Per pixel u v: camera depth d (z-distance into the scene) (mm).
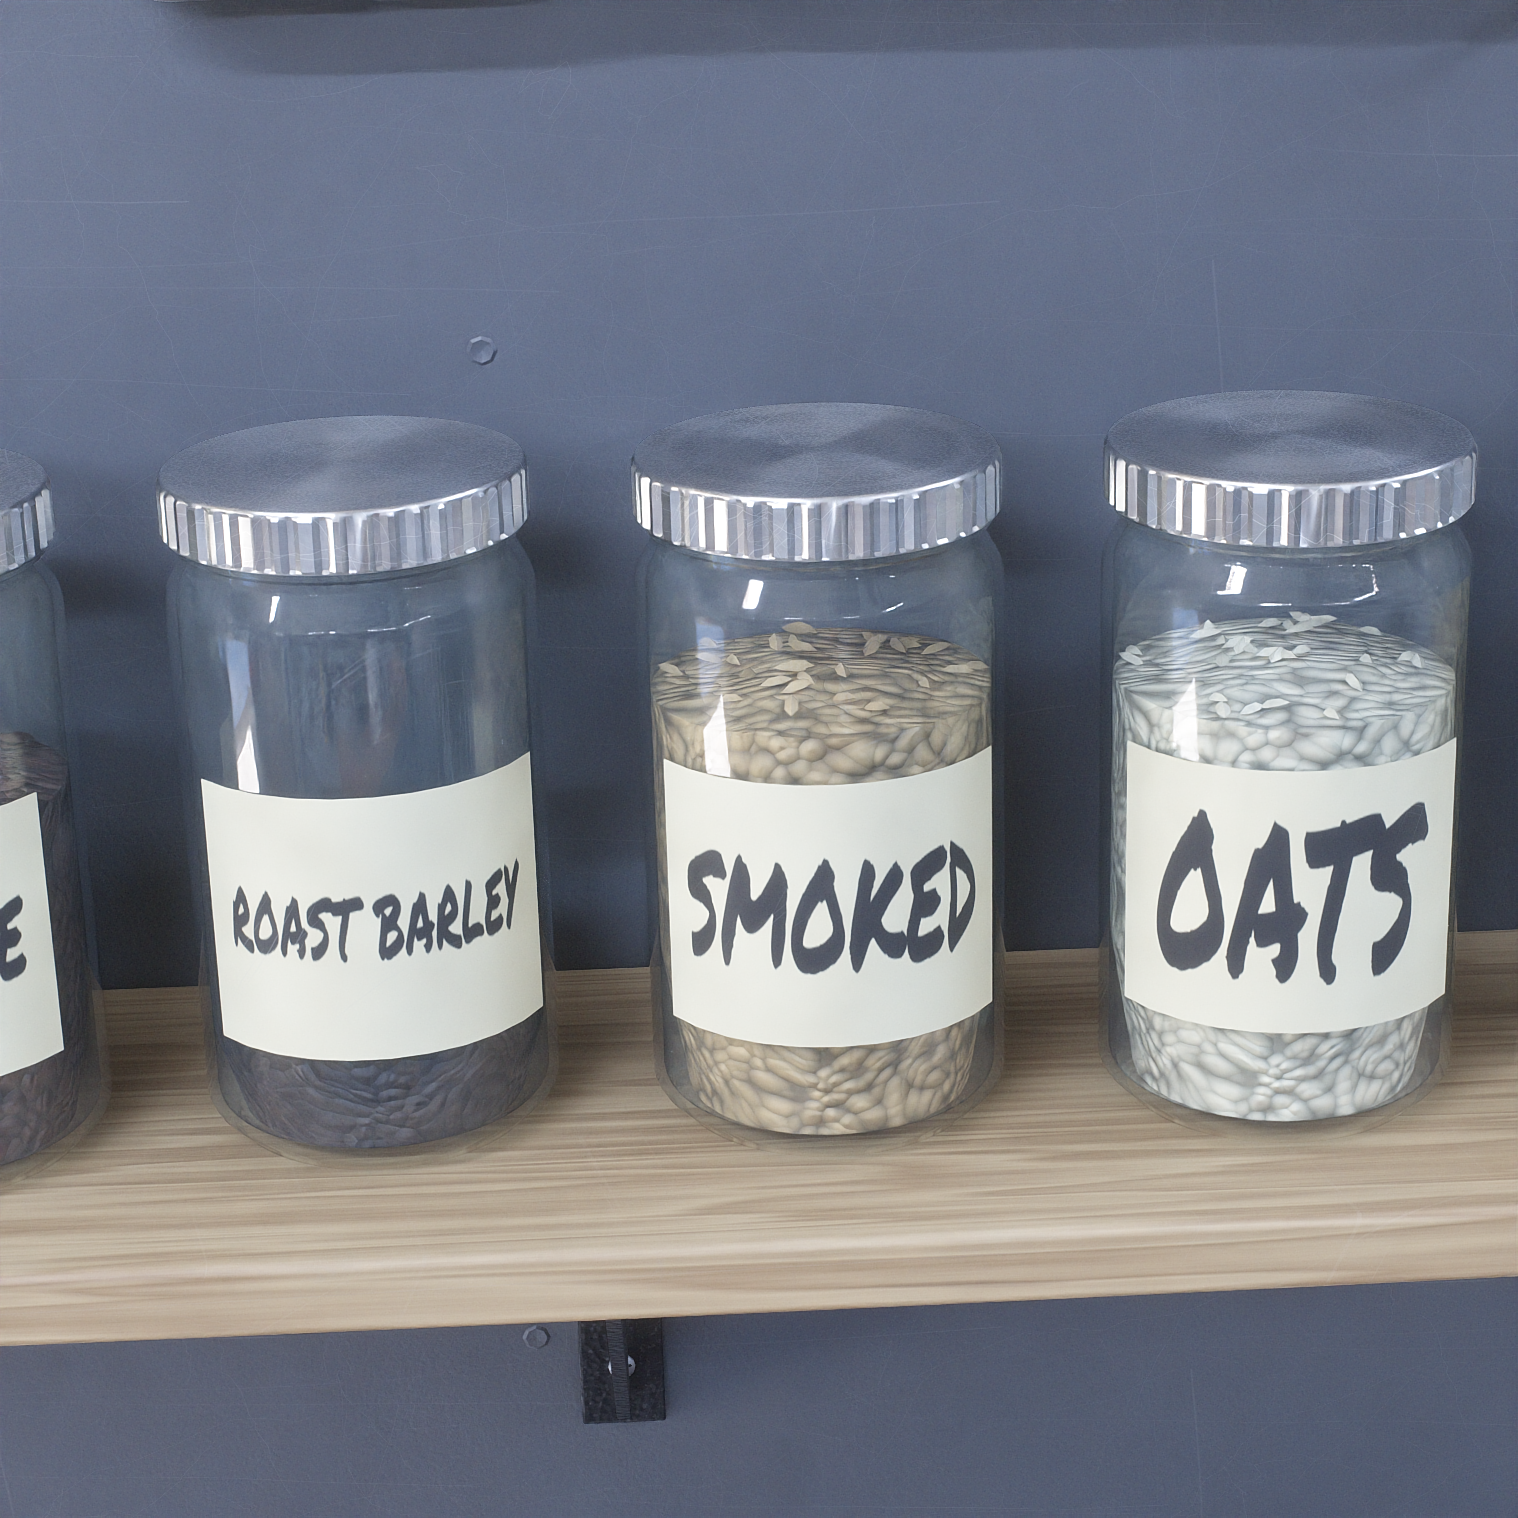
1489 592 962
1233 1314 1038
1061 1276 836
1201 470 819
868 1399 1042
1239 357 936
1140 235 923
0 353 919
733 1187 857
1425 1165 858
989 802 855
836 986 846
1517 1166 856
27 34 891
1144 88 909
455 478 829
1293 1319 1039
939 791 838
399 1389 1033
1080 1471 1054
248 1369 1028
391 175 908
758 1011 852
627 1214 845
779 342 928
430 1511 1048
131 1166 876
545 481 939
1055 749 972
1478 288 932
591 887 980
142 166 904
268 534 809
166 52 894
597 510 942
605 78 902
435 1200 855
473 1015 858
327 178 908
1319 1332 1041
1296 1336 1041
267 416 929
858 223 918
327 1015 848
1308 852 835
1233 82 910
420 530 812
